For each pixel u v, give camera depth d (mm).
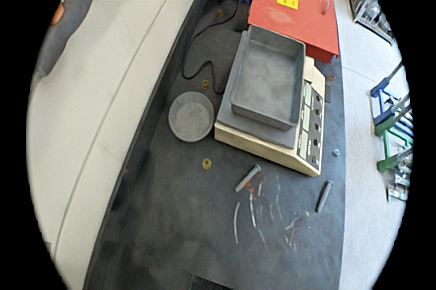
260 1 746
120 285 432
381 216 1378
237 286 448
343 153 585
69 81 245
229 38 730
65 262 287
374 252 1277
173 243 477
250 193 530
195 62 681
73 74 250
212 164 554
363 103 1763
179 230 488
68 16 172
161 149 562
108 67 326
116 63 346
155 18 447
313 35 694
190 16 650
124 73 380
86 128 304
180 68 669
